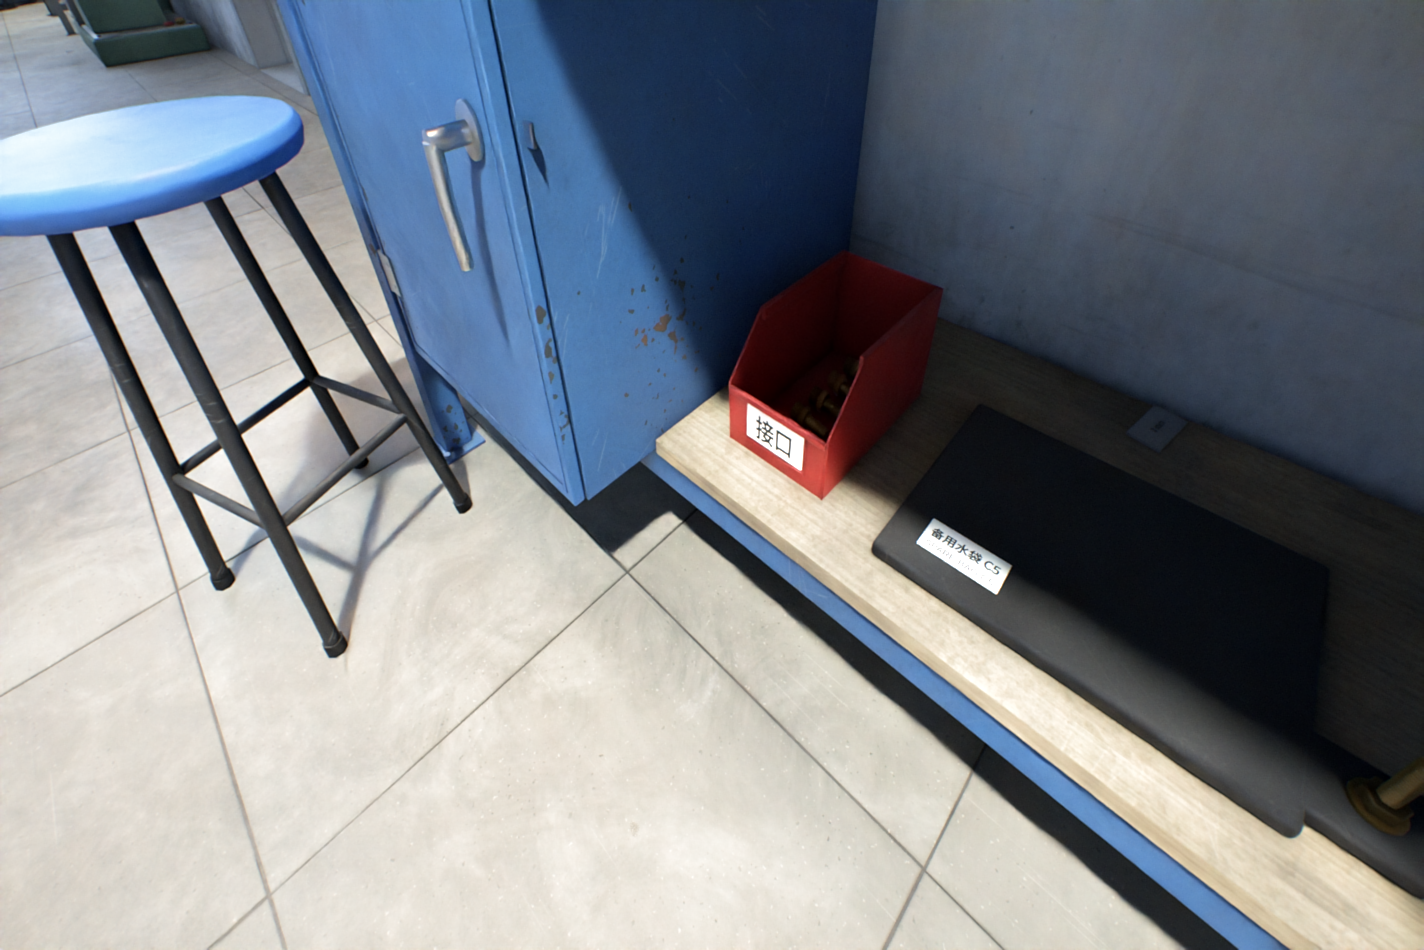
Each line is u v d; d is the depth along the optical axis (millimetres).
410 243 699
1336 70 547
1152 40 630
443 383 958
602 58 480
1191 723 444
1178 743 435
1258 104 593
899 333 627
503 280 544
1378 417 623
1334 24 537
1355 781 411
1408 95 524
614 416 651
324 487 714
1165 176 669
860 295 764
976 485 624
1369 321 599
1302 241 610
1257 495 624
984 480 628
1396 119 534
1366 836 390
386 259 797
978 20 738
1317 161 580
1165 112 646
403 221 684
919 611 540
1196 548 557
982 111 777
